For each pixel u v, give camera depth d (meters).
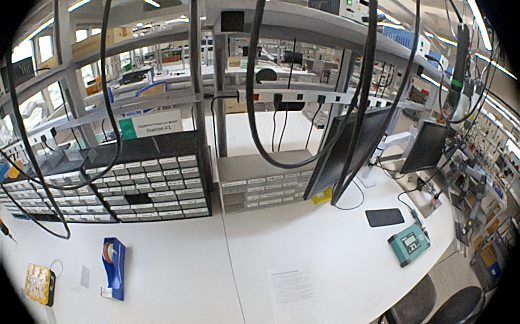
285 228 0.817
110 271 0.506
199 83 0.596
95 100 3.990
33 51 1.020
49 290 0.267
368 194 0.993
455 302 0.288
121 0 2.519
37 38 0.940
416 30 0.160
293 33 0.481
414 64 0.353
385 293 0.509
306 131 1.548
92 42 0.400
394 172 1.169
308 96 0.683
